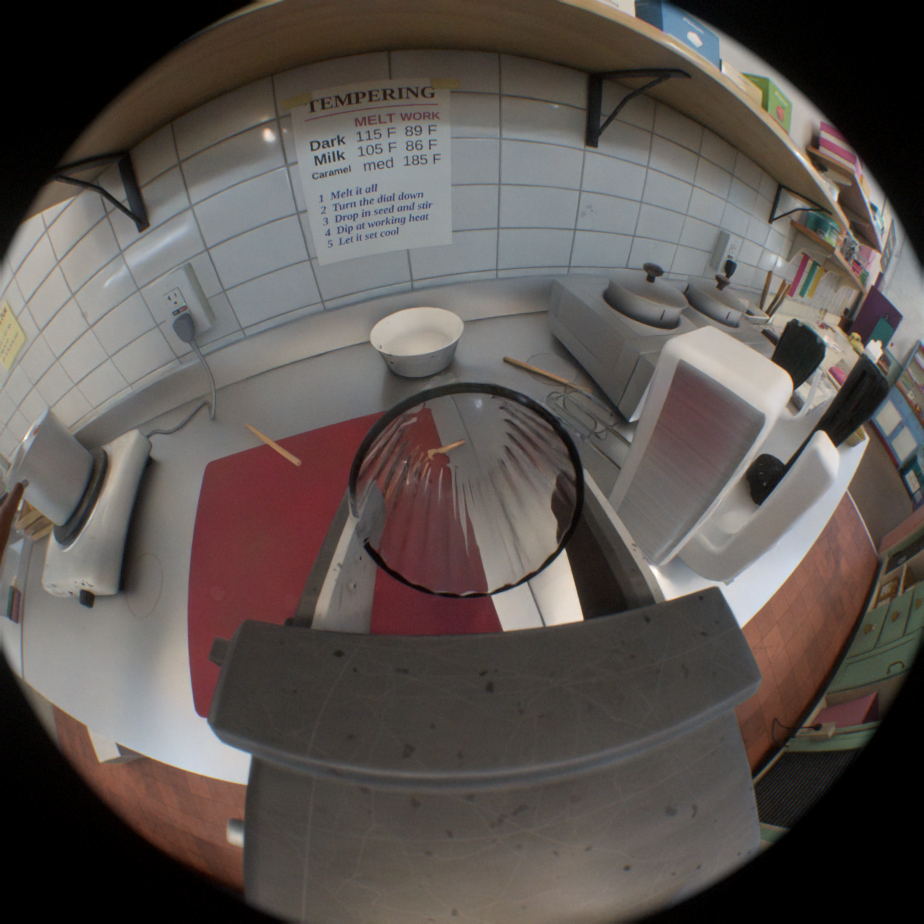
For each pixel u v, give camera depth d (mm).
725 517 287
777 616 838
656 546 233
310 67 137
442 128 268
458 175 337
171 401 426
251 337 416
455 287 468
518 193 377
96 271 192
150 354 361
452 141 290
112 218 153
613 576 64
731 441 139
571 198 394
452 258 451
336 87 177
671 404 174
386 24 81
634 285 331
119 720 116
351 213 342
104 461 267
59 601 179
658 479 209
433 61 174
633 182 370
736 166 300
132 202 158
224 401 436
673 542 213
